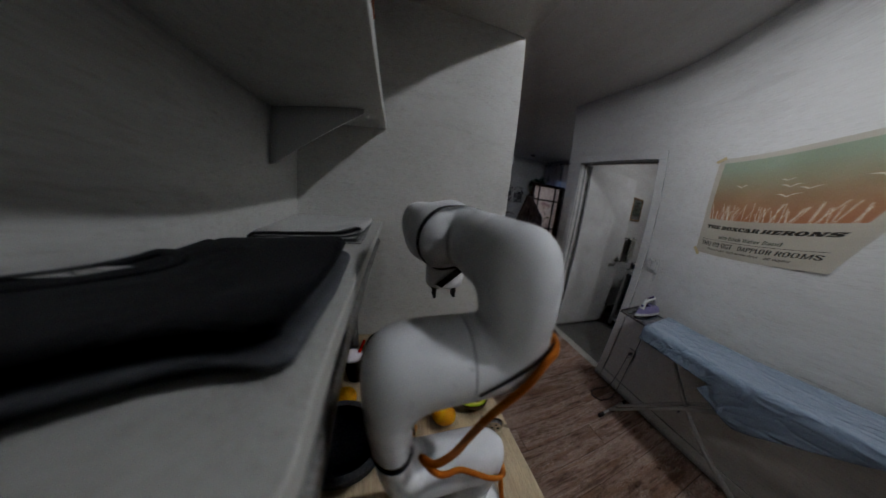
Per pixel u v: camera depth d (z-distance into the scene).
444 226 0.245
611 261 2.617
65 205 0.166
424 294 0.888
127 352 0.082
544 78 1.717
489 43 0.658
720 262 1.007
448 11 0.584
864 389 0.722
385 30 0.557
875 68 0.734
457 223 0.240
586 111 2.027
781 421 0.645
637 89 1.441
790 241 0.799
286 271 0.191
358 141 0.652
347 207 0.705
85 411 0.082
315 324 0.153
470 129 0.743
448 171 0.768
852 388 0.733
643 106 1.419
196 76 0.244
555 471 1.034
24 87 0.161
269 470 0.067
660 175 1.356
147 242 0.202
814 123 0.783
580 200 2.268
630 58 1.156
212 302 0.112
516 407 1.510
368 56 0.256
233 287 0.142
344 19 0.180
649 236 1.474
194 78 0.242
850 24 0.775
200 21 0.195
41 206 0.160
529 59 1.470
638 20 0.897
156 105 0.209
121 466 0.067
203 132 0.255
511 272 0.149
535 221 2.375
